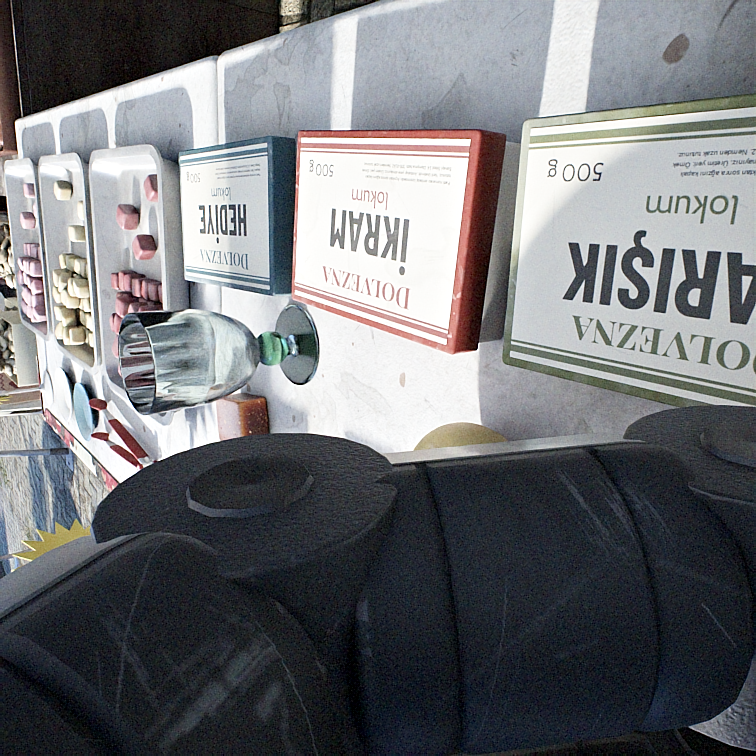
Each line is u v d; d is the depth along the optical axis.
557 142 0.315
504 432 0.436
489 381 0.440
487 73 0.405
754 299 0.257
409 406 0.508
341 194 0.454
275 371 0.665
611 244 0.301
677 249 0.277
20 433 5.935
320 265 0.486
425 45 0.442
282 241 0.541
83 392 1.240
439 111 0.441
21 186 1.371
